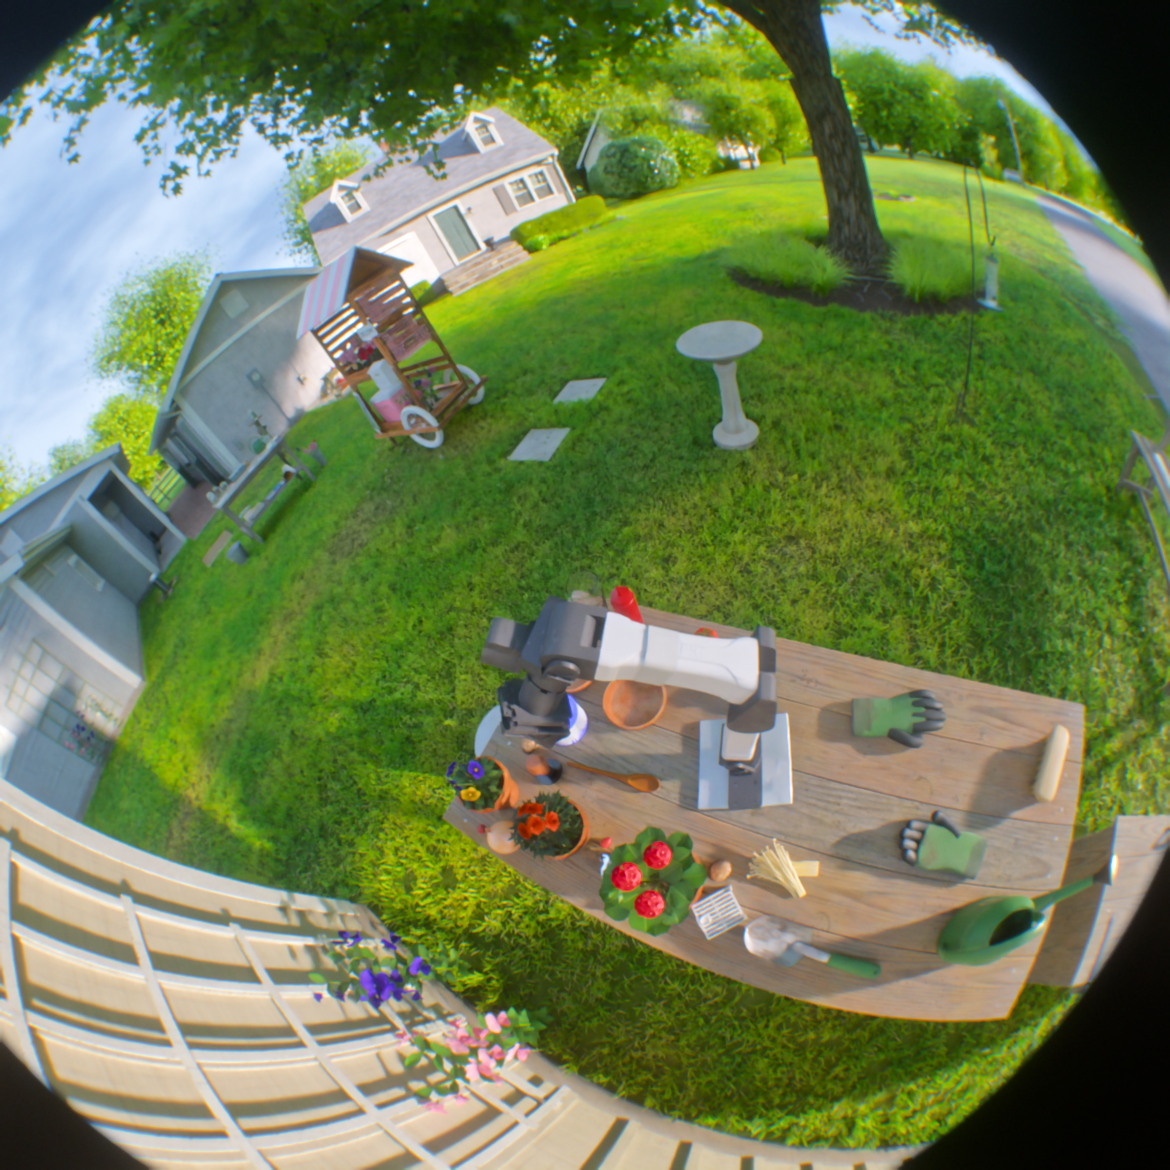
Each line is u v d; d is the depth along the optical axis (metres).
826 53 1.118
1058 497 0.998
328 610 3.077
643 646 0.442
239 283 6.700
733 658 0.426
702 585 1.885
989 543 1.208
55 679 3.158
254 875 1.809
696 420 2.630
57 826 0.522
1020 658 0.891
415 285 11.542
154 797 2.657
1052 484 1.048
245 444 7.914
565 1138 0.418
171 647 4.496
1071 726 0.321
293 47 1.185
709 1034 0.740
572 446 3.038
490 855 1.507
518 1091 0.630
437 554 2.934
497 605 2.360
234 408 7.517
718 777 0.748
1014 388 1.440
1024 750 0.396
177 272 16.383
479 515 2.993
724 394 2.158
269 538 4.761
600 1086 0.711
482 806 0.812
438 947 1.282
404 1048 0.689
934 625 1.207
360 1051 0.582
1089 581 0.724
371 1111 0.349
